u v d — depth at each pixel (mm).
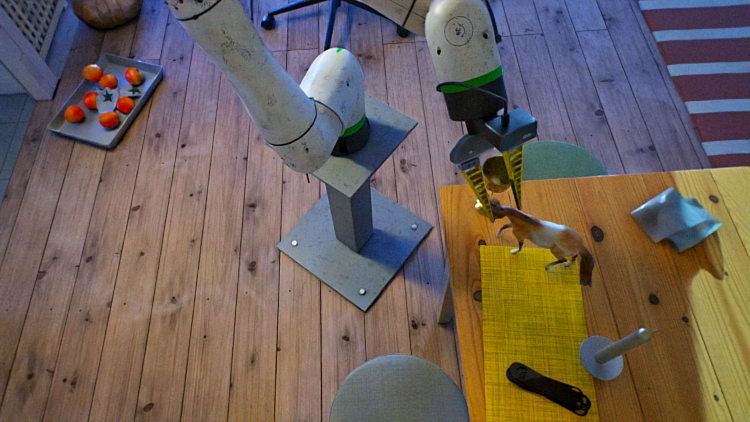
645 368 946
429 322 1767
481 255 1066
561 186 1141
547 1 2517
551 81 2268
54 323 1819
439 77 845
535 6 2503
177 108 2279
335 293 1831
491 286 1032
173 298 1847
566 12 2474
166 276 1889
